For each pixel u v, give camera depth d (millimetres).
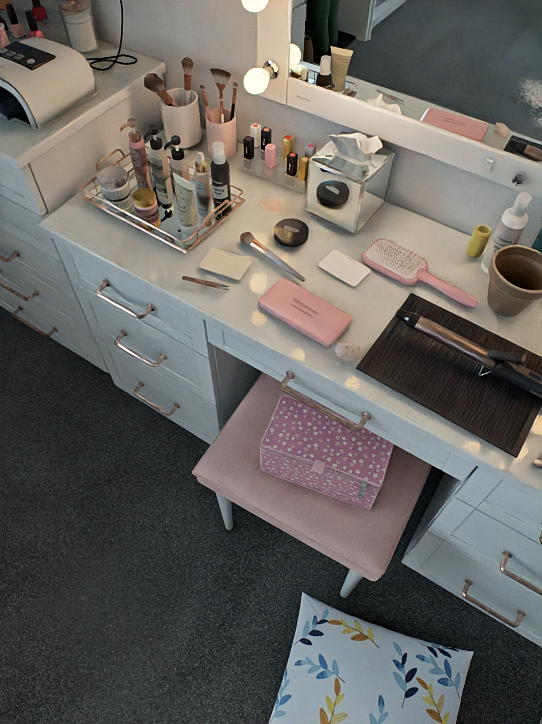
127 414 1729
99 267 1145
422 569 1326
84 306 1351
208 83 1234
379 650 1226
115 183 1115
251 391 1269
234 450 1163
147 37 1235
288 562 1471
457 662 1231
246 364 1369
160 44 1229
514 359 852
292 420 1058
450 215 1124
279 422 1056
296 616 1392
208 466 1150
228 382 1319
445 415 865
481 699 1284
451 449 859
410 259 1046
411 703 1153
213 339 1083
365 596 1421
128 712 1264
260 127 1174
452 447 853
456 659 1237
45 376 1809
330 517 1080
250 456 1160
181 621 1383
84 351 1683
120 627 1372
